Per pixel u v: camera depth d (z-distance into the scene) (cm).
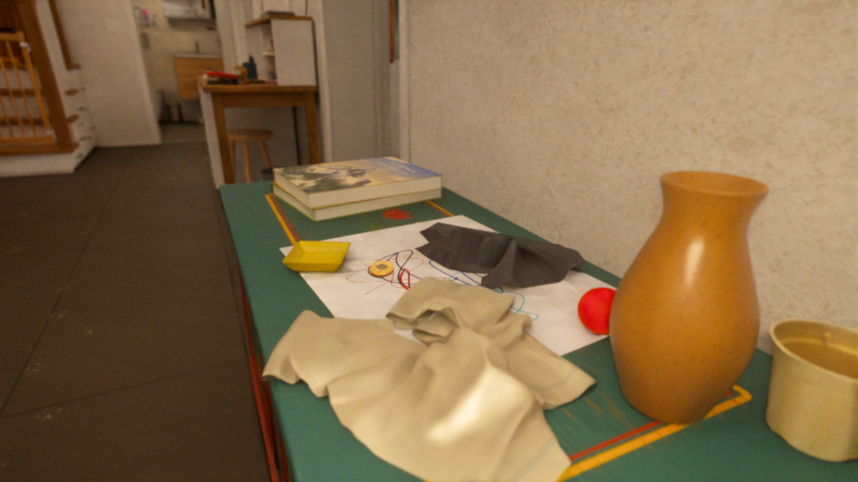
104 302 183.9
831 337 42.3
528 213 100.1
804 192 53.9
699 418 41.5
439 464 37.2
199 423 124.7
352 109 235.3
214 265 216.4
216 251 231.6
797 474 37.6
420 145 144.2
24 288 194.0
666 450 39.4
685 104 65.0
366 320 55.8
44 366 146.9
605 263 82.4
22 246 234.6
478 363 43.3
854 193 50.0
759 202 35.2
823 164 52.0
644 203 73.3
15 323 169.3
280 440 67.8
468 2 109.2
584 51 79.8
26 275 205.0
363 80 233.0
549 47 87.2
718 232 35.9
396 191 99.7
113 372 144.3
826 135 51.4
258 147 309.3
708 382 37.9
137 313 176.4
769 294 58.8
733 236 36.0
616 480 36.5
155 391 136.3
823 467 38.3
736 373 38.0
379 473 36.8
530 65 92.7
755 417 43.3
